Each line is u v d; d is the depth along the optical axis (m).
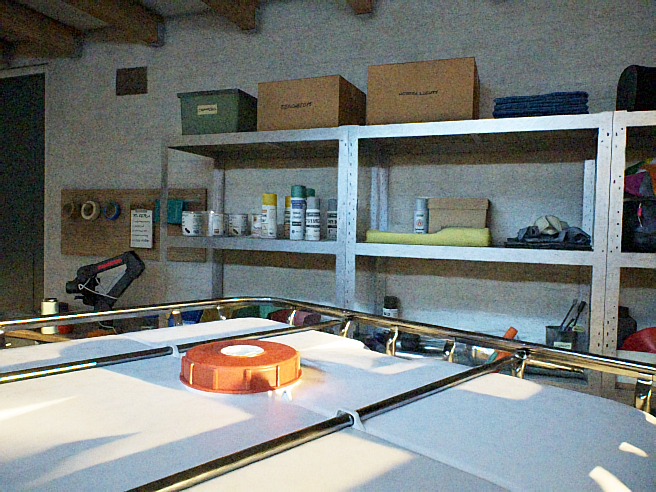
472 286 2.264
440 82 1.895
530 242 1.852
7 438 0.626
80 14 2.829
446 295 2.308
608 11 2.043
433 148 2.299
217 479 0.515
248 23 2.528
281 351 0.848
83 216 3.011
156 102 2.884
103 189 3.019
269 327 1.285
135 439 0.605
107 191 3.008
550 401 0.776
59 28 2.937
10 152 3.396
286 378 0.793
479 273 2.252
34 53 3.228
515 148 2.171
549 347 0.990
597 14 2.057
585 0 2.072
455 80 1.876
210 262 2.774
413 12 2.333
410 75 1.932
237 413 0.696
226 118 2.219
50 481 0.503
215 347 0.865
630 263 1.637
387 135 1.924
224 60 2.711
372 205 2.415
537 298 2.166
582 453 0.605
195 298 2.817
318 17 2.506
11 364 0.904
